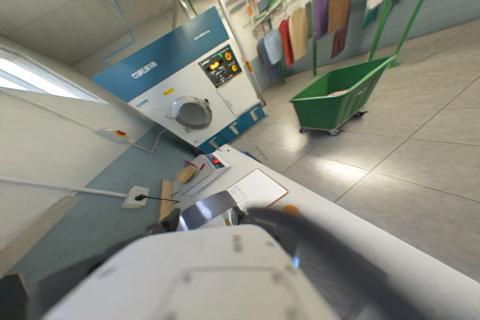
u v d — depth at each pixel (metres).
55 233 0.310
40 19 1.429
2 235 0.258
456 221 0.630
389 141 1.078
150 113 1.601
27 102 0.667
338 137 1.375
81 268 0.060
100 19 1.838
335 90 1.427
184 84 1.606
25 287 0.139
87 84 1.964
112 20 1.965
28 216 0.305
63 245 0.301
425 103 1.173
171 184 0.889
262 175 0.529
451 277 0.189
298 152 1.501
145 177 0.777
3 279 0.121
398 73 1.673
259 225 0.109
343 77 1.273
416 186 0.793
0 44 1.109
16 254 0.120
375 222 0.764
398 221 0.722
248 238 0.071
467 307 0.169
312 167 1.257
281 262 0.053
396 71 1.723
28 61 1.294
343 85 1.331
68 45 1.904
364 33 2.439
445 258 0.573
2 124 0.468
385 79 1.712
